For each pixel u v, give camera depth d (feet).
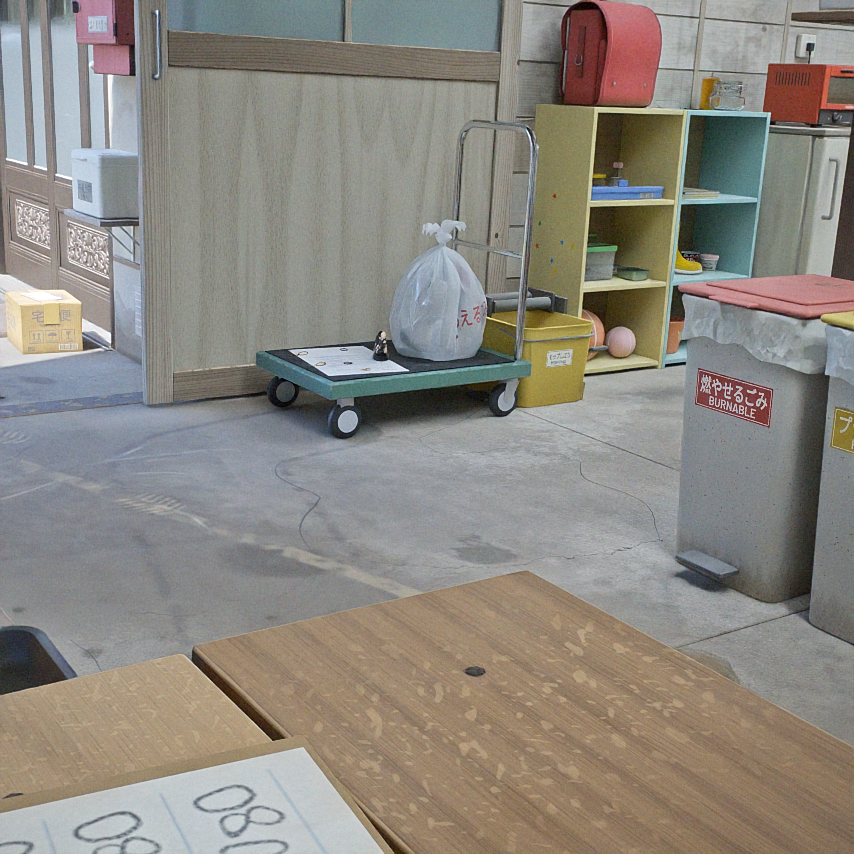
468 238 13.310
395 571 8.076
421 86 12.514
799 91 14.427
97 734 1.012
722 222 15.048
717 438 7.951
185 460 10.183
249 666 1.138
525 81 13.486
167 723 1.033
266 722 1.052
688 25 14.597
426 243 13.022
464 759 0.999
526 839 0.897
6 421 11.053
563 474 10.270
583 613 1.286
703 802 0.955
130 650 6.819
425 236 12.993
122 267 13.472
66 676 2.836
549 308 13.005
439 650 1.187
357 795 0.942
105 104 13.383
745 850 0.897
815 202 14.217
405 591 7.764
